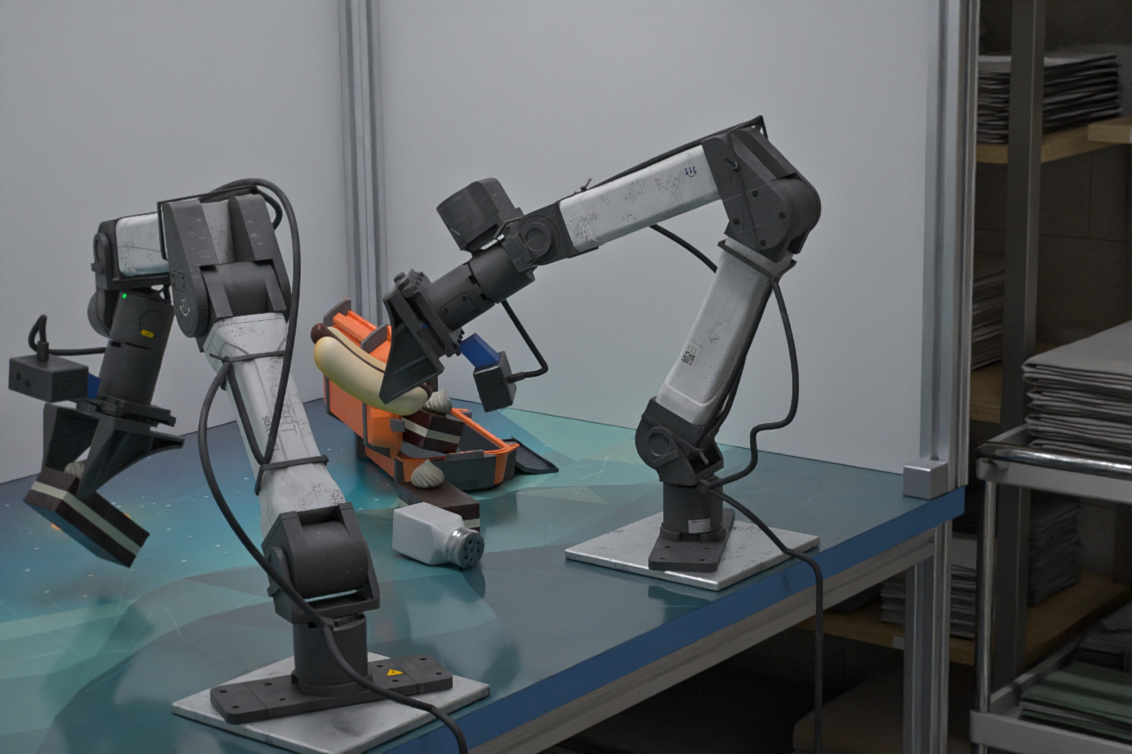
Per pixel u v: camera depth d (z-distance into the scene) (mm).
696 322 2196
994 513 2646
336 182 2976
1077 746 2620
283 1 2856
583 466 2624
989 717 2687
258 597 2150
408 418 2491
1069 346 2718
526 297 2874
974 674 2695
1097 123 2828
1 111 2523
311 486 1853
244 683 1857
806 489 2508
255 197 1974
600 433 2783
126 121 2672
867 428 2583
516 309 2889
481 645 2002
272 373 1895
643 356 2771
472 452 2494
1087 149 2876
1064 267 3198
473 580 2193
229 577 2215
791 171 2171
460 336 2344
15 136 2543
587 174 2774
